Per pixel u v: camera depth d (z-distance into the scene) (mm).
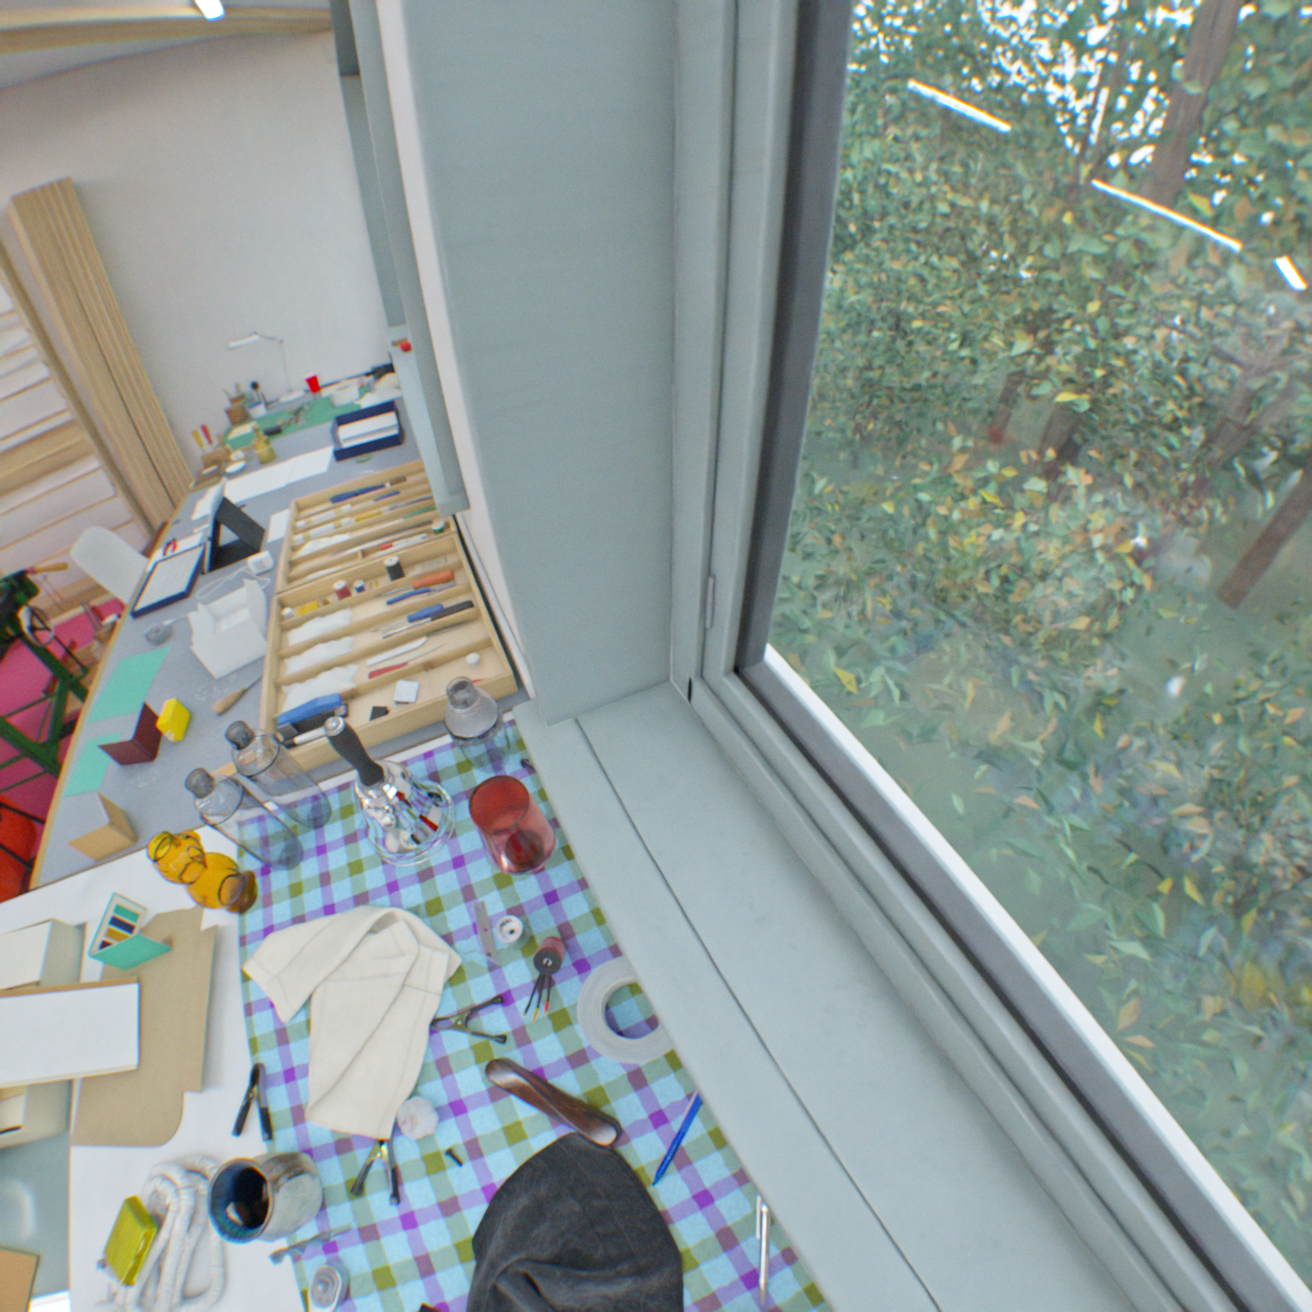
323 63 1524
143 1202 300
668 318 327
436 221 223
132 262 1683
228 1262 300
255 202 1847
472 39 160
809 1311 316
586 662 527
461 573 1203
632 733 562
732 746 519
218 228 1831
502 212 234
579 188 241
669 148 242
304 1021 525
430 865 704
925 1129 285
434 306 595
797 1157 281
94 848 622
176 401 2285
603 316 307
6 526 2001
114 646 1046
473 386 300
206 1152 382
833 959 390
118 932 527
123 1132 368
